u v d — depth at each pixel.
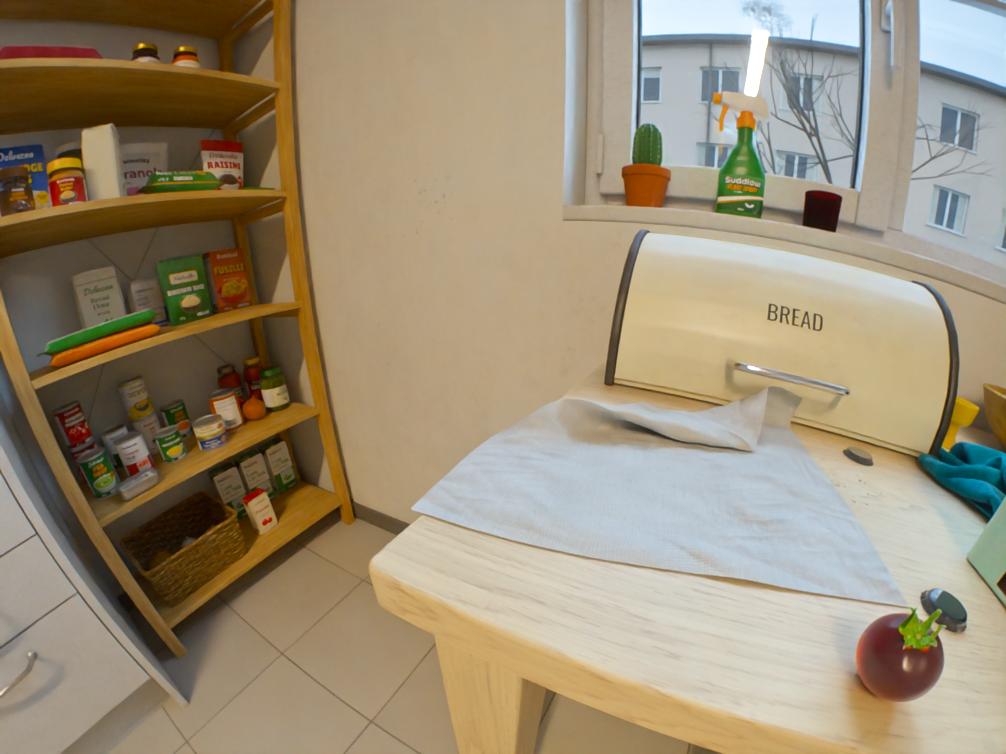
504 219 0.669
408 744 0.728
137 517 0.952
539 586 0.168
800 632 0.137
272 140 0.796
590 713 0.791
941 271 0.348
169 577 0.827
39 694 0.415
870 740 0.091
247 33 0.628
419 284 0.831
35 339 0.582
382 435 1.141
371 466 1.242
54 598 0.450
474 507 0.218
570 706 0.809
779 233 0.464
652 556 0.180
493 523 0.206
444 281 0.798
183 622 0.949
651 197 0.547
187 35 0.543
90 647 0.515
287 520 1.208
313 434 1.331
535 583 0.170
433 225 0.740
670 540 0.187
